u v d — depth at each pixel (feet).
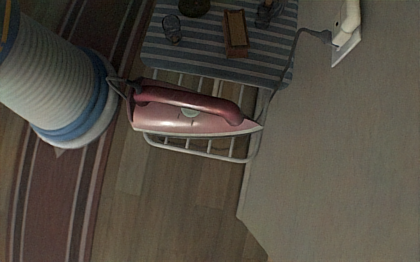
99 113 4.426
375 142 0.940
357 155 1.072
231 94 5.059
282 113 2.817
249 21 2.190
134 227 4.627
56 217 4.614
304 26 2.402
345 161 1.179
